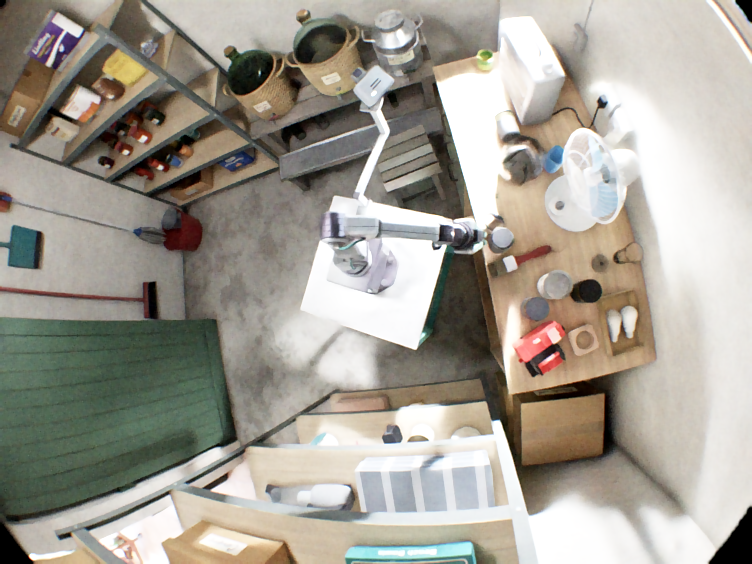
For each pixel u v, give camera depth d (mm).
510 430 1386
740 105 281
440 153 2028
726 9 170
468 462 795
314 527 576
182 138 2025
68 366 1157
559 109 1006
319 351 2097
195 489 716
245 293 2338
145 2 992
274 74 1431
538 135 1021
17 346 895
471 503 752
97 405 1250
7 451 619
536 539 721
